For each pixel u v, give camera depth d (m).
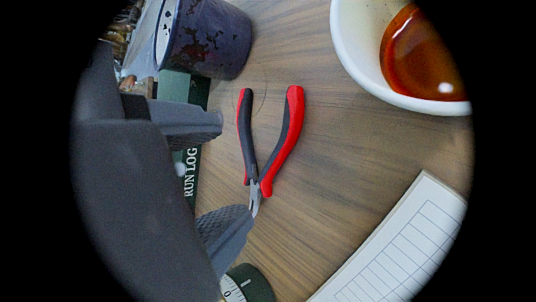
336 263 0.122
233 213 0.090
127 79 8.357
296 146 0.145
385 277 0.090
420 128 0.085
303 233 0.143
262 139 0.175
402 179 0.092
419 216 0.080
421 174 0.080
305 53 0.135
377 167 0.102
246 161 0.175
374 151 0.103
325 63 0.123
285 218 0.157
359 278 0.101
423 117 0.084
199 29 0.139
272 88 0.162
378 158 0.101
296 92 0.130
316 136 0.131
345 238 0.117
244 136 0.179
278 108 0.158
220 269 0.062
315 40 0.128
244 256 0.207
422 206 0.079
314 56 0.129
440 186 0.073
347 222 0.116
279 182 0.160
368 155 0.106
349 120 0.113
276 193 0.164
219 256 0.063
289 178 0.152
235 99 0.207
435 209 0.074
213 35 0.149
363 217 0.108
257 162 0.182
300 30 0.137
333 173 0.123
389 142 0.097
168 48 0.134
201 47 0.150
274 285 0.170
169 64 0.152
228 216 0.087
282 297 0.163
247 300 0.153
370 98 0.103
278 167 0.152
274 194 0.166
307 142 0.137
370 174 0.105
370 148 0.105
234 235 0.074
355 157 0.111
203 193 0.284
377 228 0.095
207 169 0.269
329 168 0.125
